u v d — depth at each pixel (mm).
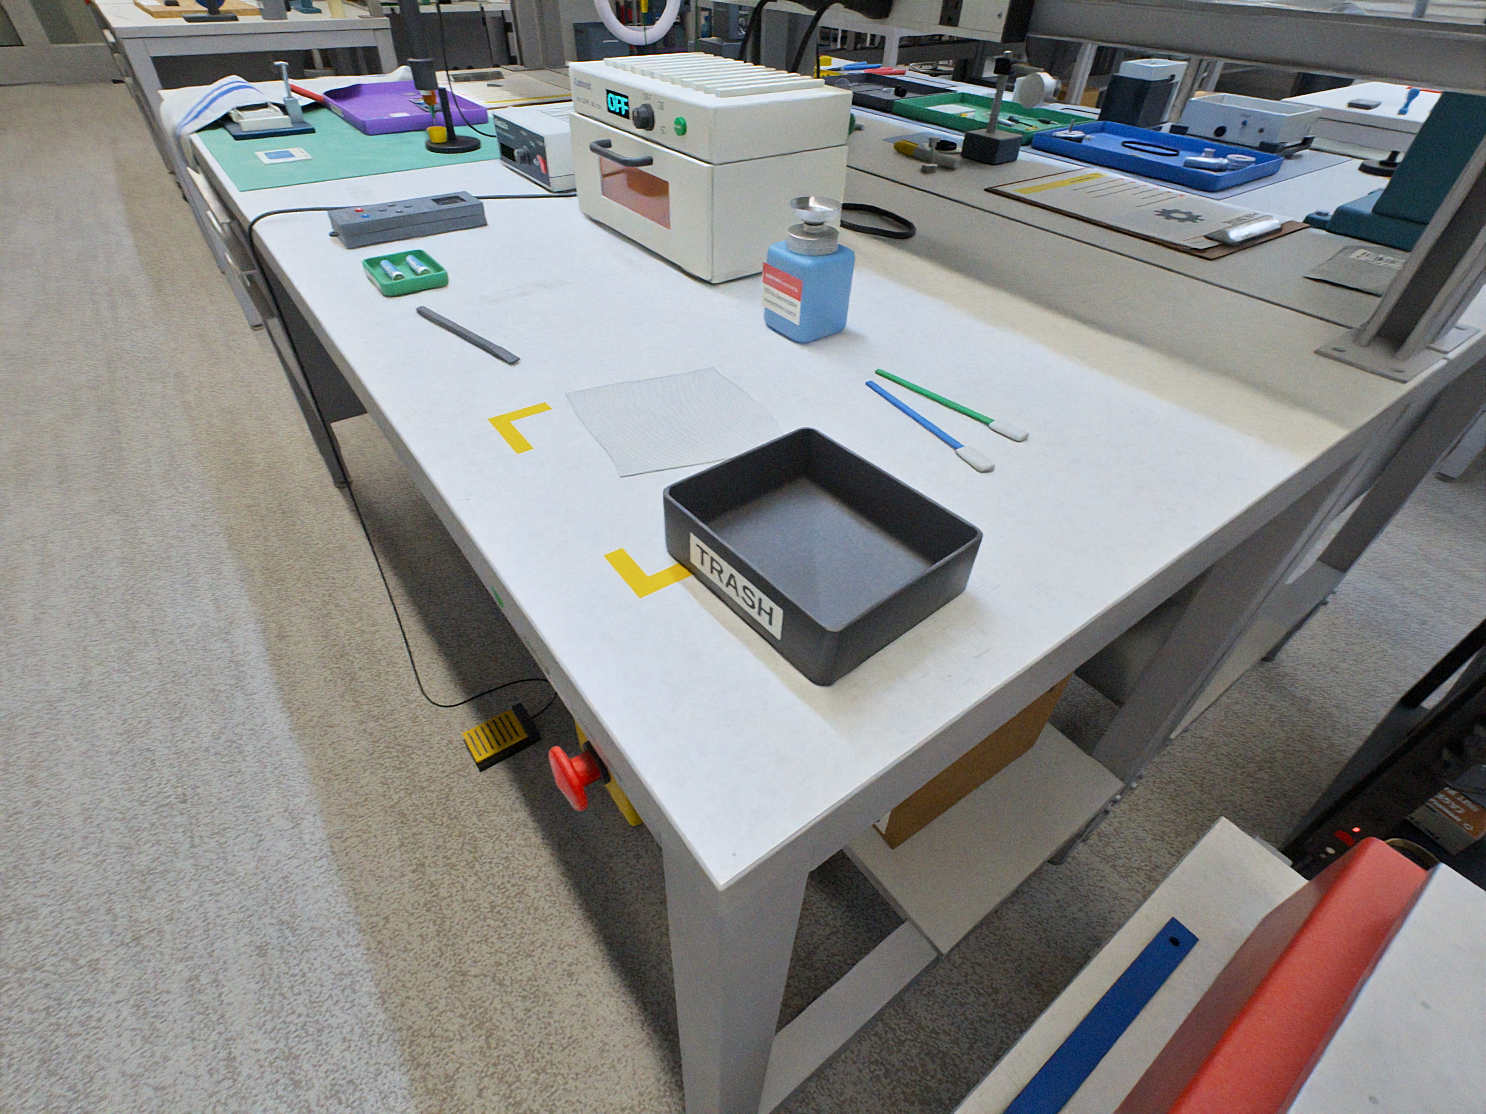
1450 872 467
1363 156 2750
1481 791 754
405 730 1353
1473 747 738
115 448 2029
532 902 1122
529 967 1053
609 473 449
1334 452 513
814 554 392
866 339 605
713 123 593
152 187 3907
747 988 380
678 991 456
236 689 1414
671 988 1037
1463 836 1070
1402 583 1734
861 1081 959
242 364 2421
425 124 1133
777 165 650
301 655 1483
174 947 1062
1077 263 758
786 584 373
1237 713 1431
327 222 797
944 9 741
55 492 1871
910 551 394
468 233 781
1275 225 842
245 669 1452
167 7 2248
